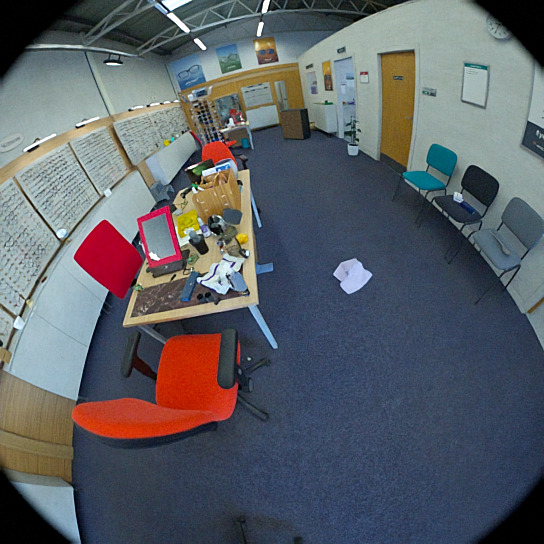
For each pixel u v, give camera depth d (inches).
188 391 32.02
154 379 35.31
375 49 65.77
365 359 48.88
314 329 57.82
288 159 150.68
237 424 43.56
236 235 46.18
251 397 48.04
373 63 75.86
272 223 94.78
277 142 195.68
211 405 29.93
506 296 45.29
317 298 64.41
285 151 167.35
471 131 43.65
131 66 96.58
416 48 41.52
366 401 41.75
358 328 55.07
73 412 12.03
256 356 55.62
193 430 19.18
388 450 32.14
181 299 35.89
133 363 29.98
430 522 14.26
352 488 27.99
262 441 39.90
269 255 81.10
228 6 90.25
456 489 17.84
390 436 34.31
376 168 118.88
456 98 41.59
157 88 151.14
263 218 98.97
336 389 45.58
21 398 24.36
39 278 46.86
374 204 91.68
